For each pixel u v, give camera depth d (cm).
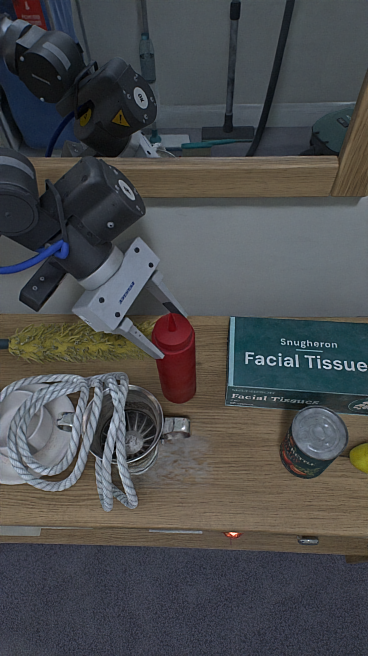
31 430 62.2
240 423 63.1
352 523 55.5
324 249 61.6
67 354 67.0
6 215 37.4
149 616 117.6
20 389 59.4
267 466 59.6
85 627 116.8
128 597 120.1
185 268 66.2
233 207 55.6
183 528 55.9
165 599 119.5
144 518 56.5
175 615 117.5
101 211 40.3
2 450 55.4
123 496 54.7
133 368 68.5
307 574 121.7
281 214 56.3
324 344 61.6
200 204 55.4
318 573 121.7
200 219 57.5
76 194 38.7
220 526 55.7
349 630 114.8
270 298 72.0
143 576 122.6
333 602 118.1
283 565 123.0
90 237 42.9
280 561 123.5
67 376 59.3
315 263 64.2
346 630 114.8
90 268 44.1
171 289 70.9
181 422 50.7
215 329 72.0
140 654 113.4
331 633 114.6
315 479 58.5
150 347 49.9
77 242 42.7
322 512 56.3
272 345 61.8
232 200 54.6
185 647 113.8
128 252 47.3
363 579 120.7
